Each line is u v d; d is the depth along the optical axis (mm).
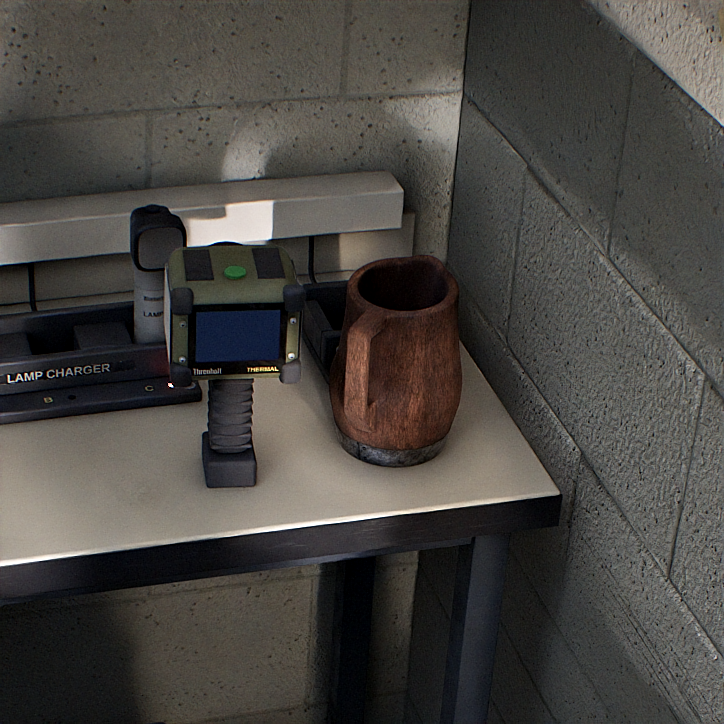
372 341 1823
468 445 1945
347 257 2213
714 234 1613
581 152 1858
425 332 1815
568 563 2038
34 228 2019
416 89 2135
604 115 1793
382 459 1893
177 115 2063
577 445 1978
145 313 1948
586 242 1880
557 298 1969
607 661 1970
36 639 2429
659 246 1720
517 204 2041
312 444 1924
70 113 2020
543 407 2051
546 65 1909
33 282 2077
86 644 2459
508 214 2070
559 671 2106
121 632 2466
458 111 2170
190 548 1788
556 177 1927
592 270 1873
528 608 2174
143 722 2568
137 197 2079
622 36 1733
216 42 2023
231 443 1830
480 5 2060
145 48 2001
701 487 1708
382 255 2226
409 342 1816
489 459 1927
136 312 1955
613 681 1962
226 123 2087
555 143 1916
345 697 2566
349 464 1901
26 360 1916
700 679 1761
